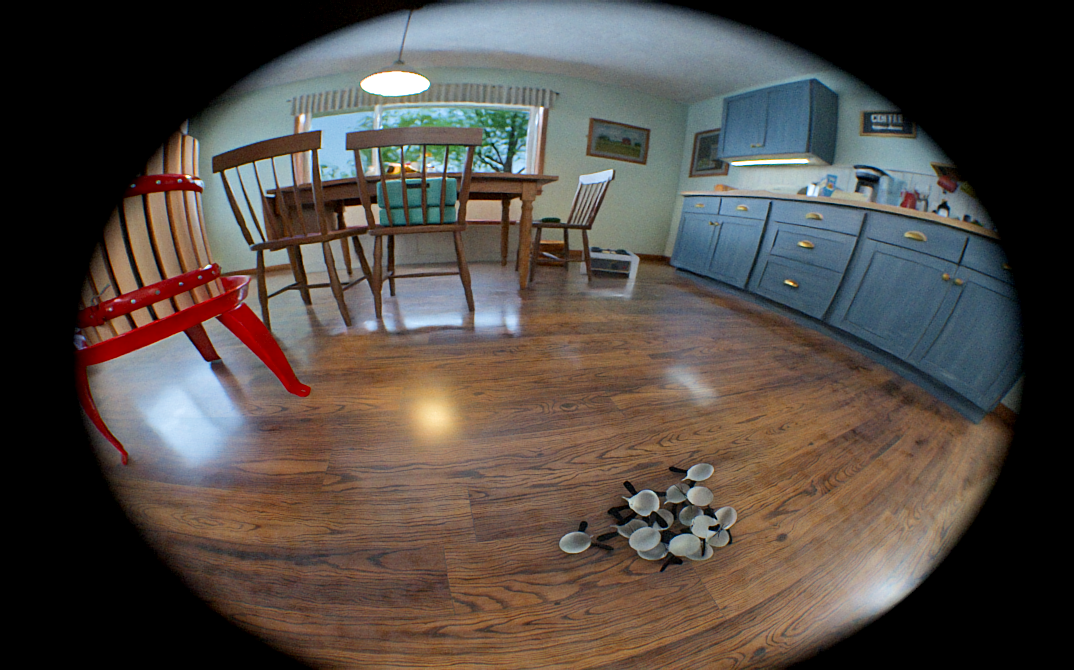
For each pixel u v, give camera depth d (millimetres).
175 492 286
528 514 415
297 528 319
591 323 1194
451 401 678
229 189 585
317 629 172
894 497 368
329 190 1020
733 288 1939
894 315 883
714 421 650
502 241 2145
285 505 352
